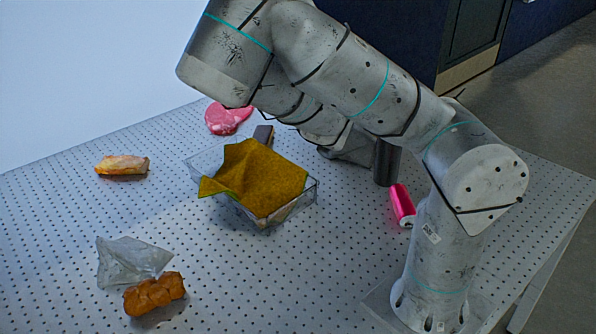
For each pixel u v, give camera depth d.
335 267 0.961
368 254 0.990
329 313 0.863
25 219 1.120
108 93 1.408
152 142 1.418
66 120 1.353
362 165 1.266
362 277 0.936
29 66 1.214
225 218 1.104
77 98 1.346
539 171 1.233
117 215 1.124
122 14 1.326
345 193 1.174
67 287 0.933
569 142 2.715
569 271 1.872
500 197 0.591
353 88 0.541
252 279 0.939
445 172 0.599
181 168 1.292
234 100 0.515
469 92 3.332
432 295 0.751
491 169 0.555
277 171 1.187
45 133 1.327
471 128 0.615
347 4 2.119
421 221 0.694
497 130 2.857
